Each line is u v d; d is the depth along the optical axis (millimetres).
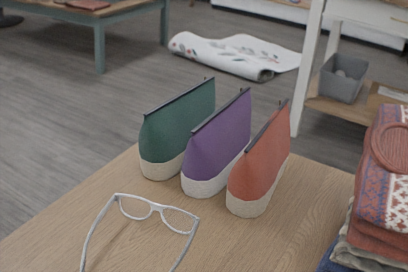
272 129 673
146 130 671
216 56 2983
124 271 552
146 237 614
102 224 628
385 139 532
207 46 3068
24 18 3973
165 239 614
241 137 758
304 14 4121
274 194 728
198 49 3062
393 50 3830
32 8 2916
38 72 2792
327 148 2205
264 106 2580
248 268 576
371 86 2271
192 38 3161
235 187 634
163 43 3407
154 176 728
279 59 3340
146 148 693
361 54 3709
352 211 496
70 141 2069
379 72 3336
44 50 3176
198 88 779
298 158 834
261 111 2518
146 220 646
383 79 3202
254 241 624
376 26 1798
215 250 602
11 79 2668
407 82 3210
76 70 2857
